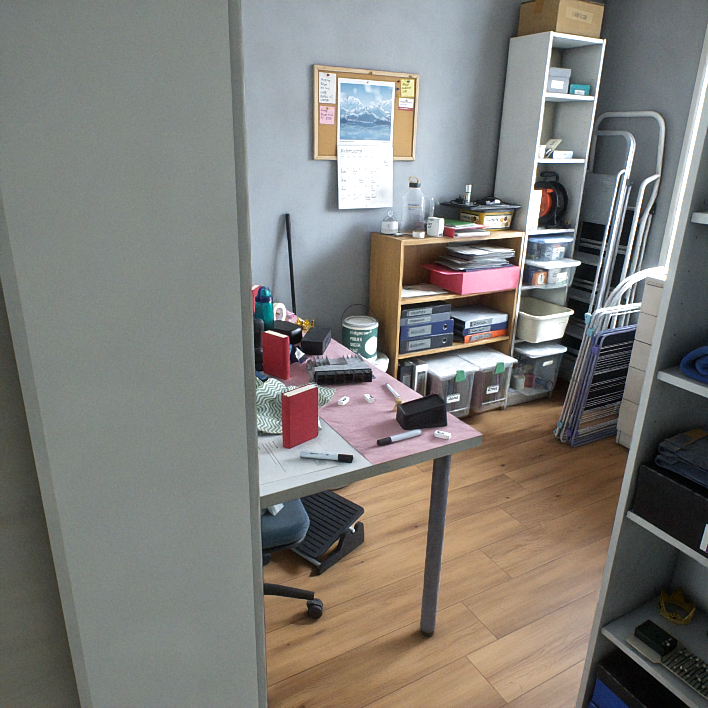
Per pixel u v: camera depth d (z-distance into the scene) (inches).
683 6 116.05
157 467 6.17
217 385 6.40
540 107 116.10
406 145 116.53
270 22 97.11
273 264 110.84
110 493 5.93
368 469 58.17
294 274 113.66
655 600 58.47
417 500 102.91
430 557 70.39
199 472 6.59
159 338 5.82
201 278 5.92
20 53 4.46
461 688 67.80
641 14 123.68
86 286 5.21
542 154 121.28
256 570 7.91
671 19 118.45
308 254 113.81
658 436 49.40
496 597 81.49
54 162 4.79
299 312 116.82
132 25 4.89
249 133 101.06
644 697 52.88
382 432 64.77
